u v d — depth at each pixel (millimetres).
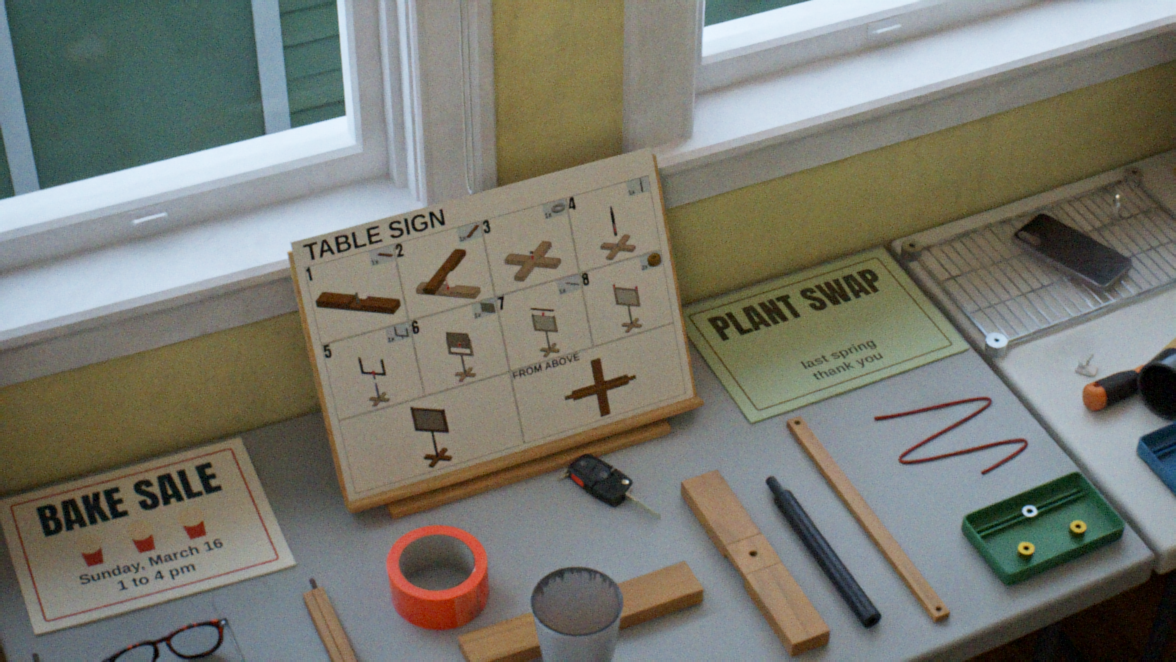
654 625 1982
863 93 2350
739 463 2186
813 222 2456
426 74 2061
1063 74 2506
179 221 2102
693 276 2410
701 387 2291
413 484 2112
